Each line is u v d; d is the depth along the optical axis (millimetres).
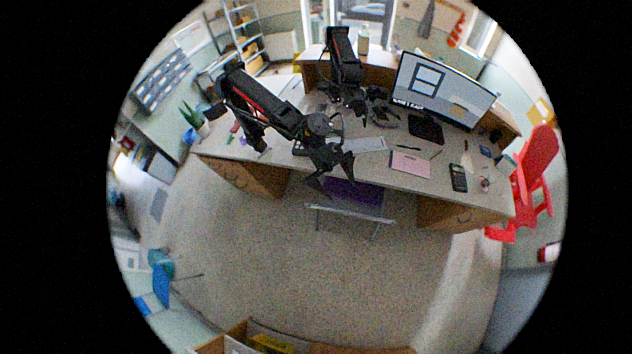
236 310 980
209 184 1452
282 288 1100
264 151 667
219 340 488
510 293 698
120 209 1158
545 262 390
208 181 1467
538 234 593
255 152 667
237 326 732
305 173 1479
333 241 1253
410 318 972
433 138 696
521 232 865
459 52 1361
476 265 1093
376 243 1242
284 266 1172
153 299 507
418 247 1215
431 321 933
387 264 1174
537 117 537
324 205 899
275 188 1238
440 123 763
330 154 330
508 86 930
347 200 908
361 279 1135
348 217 1325
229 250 1200
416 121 737
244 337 791
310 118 325
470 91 413
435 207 1033
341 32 360
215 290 1033
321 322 992
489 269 1049
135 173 1633
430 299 1026
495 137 683
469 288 1010
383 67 574
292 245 1239
